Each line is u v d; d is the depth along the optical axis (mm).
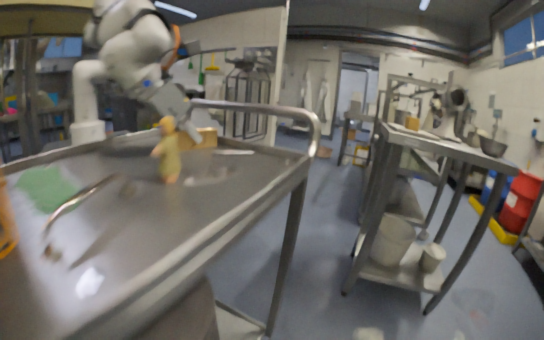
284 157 423
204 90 2575
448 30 2875
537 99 958
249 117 2337
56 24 693
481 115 2466
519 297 511
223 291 932
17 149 2497
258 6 4626
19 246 98
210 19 2281
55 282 89
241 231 202
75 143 492
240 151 416
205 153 414
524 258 805
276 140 4407
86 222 161
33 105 922
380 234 879
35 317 57
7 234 87
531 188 898
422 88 1620
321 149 3675
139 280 99
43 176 217
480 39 2195
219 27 2254
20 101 813
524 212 959
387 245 841
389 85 1208
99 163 310
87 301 87
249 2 4389
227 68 2353
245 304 870
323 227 1546
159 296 113
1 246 79
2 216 84
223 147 467
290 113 448
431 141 572
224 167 347
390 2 3076
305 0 3977
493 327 449
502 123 1797
